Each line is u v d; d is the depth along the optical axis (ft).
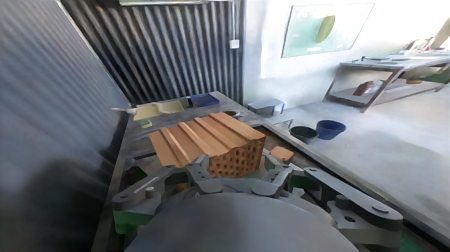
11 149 1.185
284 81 6.609
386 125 5.921
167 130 1.524
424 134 5.248
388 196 1.400
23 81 1.490
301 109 7.837
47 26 2.295
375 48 7.114
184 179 0.406
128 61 4.049
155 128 2.881
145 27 3.696
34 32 1.982
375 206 0.207
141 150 2.361
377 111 6.986
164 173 0.363
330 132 4.993
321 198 0.301
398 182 3.707
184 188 1.253
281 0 4.318
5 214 1.009
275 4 4.338
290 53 5.634
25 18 1.899
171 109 3.821
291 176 0.367
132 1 3.182
